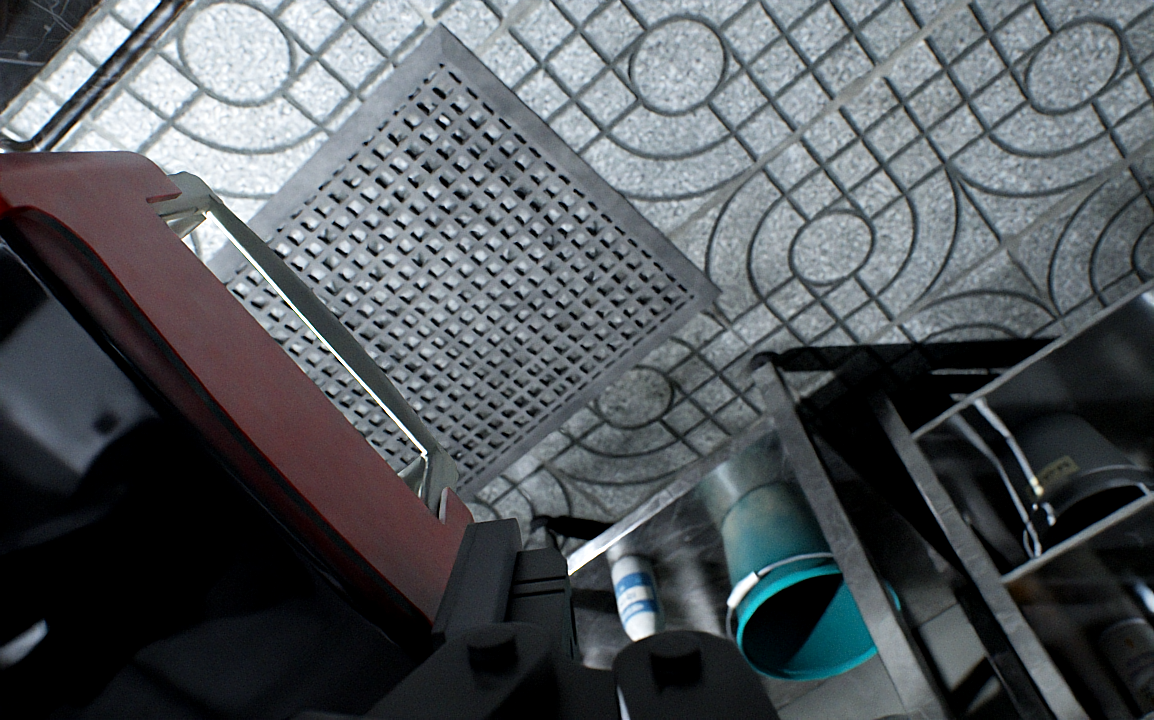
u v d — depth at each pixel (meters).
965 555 1.514
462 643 0.110
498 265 1.580
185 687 0.126
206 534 0.122
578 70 1.419
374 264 1.540
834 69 1.475
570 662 0.113
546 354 1.693
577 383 1.728
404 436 1.751
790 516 1.630
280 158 1.431
